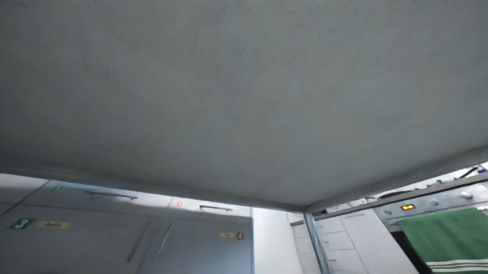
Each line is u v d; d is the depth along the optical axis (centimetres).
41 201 58.6
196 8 23.1
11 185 58.2
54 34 25.3
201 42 26.6
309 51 28.0
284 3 22.8
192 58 28.6
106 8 22.9
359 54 28.6
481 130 46.1
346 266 111.7
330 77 32.0
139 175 64.6
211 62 29.2
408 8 23.5
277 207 92.2
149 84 32.5
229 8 23.1
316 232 91.2
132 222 66.6
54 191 62.5
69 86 32.6
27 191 58.9
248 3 22.7
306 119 41.2
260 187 77.0
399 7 23.4
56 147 48.7
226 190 79.2
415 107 38.7
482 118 42.1
